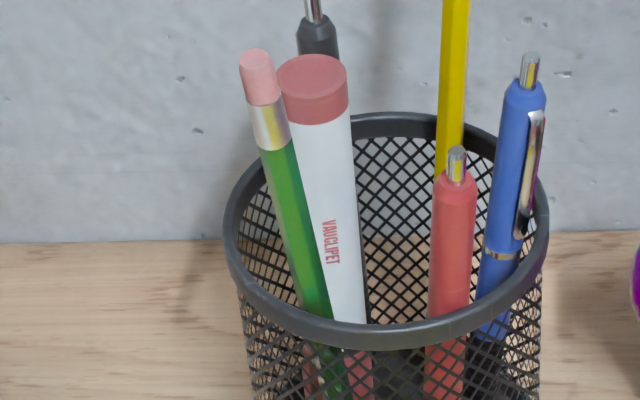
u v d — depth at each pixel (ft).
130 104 1.673
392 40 1.601
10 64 1.646
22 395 1.628
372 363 1.515
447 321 1.217
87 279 1.748
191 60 1.631
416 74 1.628
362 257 1.441
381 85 1.640
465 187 1.142
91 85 1.659
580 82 1.624
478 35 1.592
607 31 1.581
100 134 1.702
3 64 1.646
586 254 1.718
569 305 1.664
